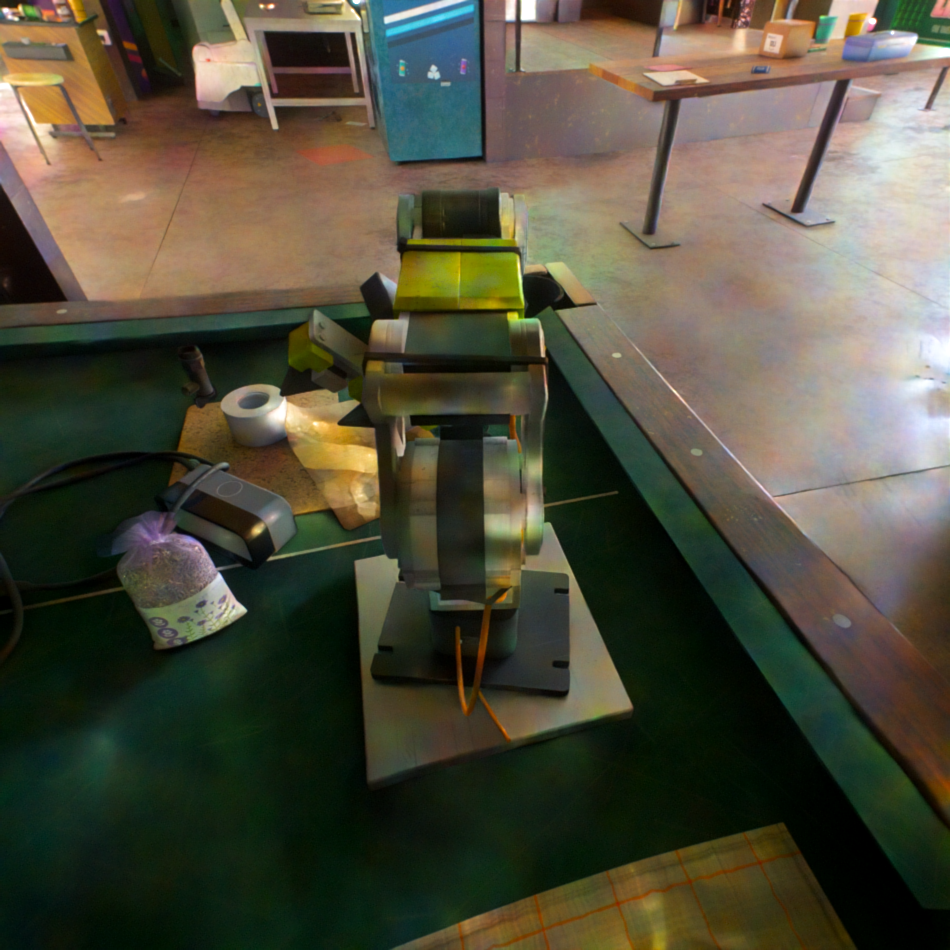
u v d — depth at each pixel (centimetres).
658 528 69.3
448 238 35.3
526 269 117.3
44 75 424.4
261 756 50.2
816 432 207.2
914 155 451.5
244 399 81.4
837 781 45.4
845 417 213.6
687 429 77.4
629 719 52.2
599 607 60.8
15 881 44.7
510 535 26.4
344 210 385.6
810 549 61.7
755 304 282.4
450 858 44.7
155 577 51.5
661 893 43.2
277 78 708.0
